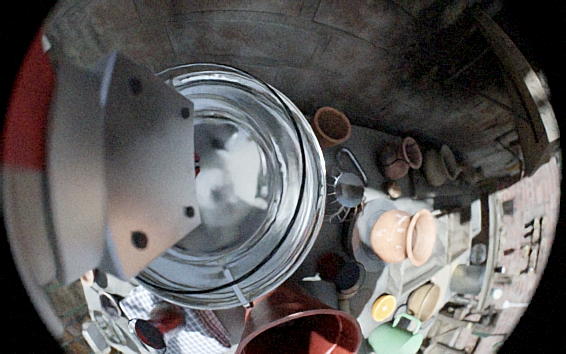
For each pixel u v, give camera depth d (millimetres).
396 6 117
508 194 793
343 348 143
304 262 298
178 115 67
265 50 230
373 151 396
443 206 425
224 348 170
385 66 228
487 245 1001
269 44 218
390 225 225
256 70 275
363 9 138
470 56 121
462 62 144
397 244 206
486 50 83
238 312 248
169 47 195
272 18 173
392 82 261
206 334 171
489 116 231
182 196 69
